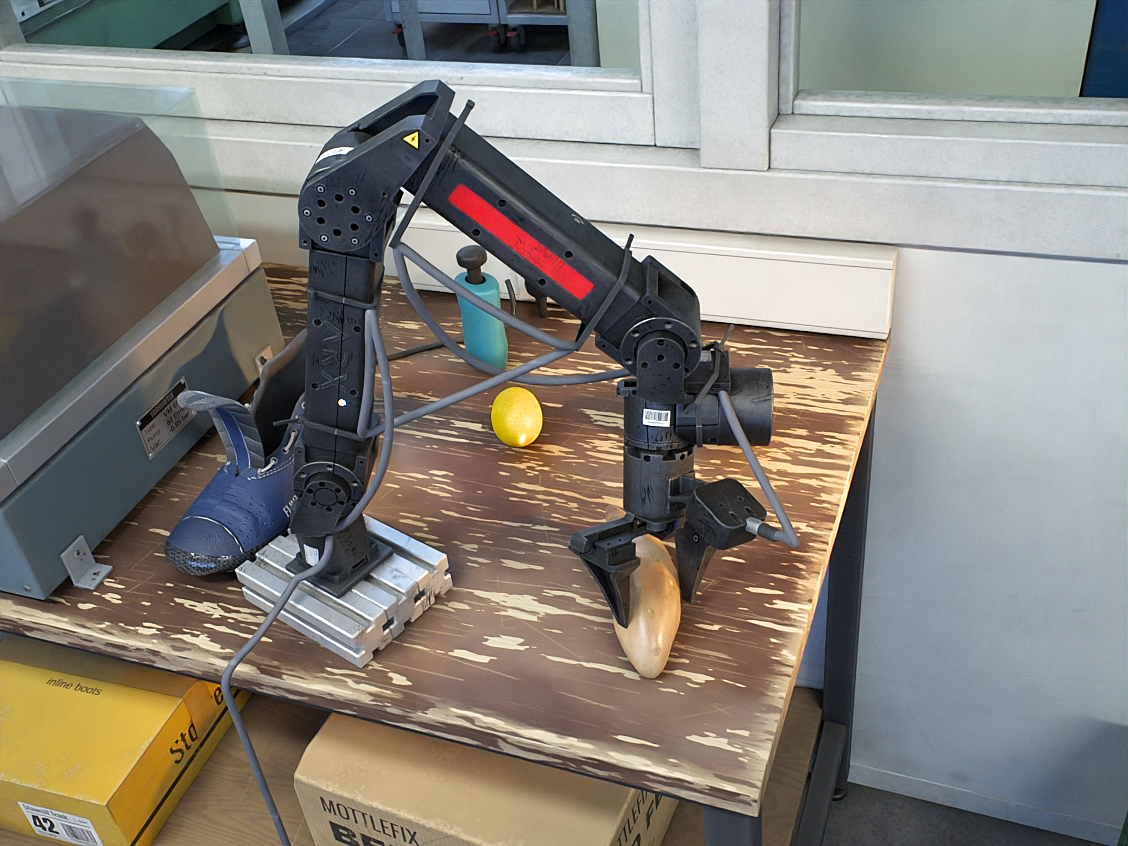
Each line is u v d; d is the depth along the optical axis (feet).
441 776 4.853
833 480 3.830
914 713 5.706
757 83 4.069
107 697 5.653
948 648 5.376
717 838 3.214
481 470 4.065
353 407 3.109
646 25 4.249
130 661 3.815
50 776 5.321
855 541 5.004
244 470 3.807
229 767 5.840
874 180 4.129
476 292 4.285
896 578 5.237
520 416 4.035
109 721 5.534
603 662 3.327
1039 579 4.960
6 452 3.524
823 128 4.144
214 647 3.539
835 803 6.077
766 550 3.610
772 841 5.203
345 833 5.048
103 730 5.495
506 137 4.746
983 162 3.987
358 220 2.710
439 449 4.184
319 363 3.031
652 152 4.491
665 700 3.199
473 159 2.678
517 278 4.790
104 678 5.749
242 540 3.701
